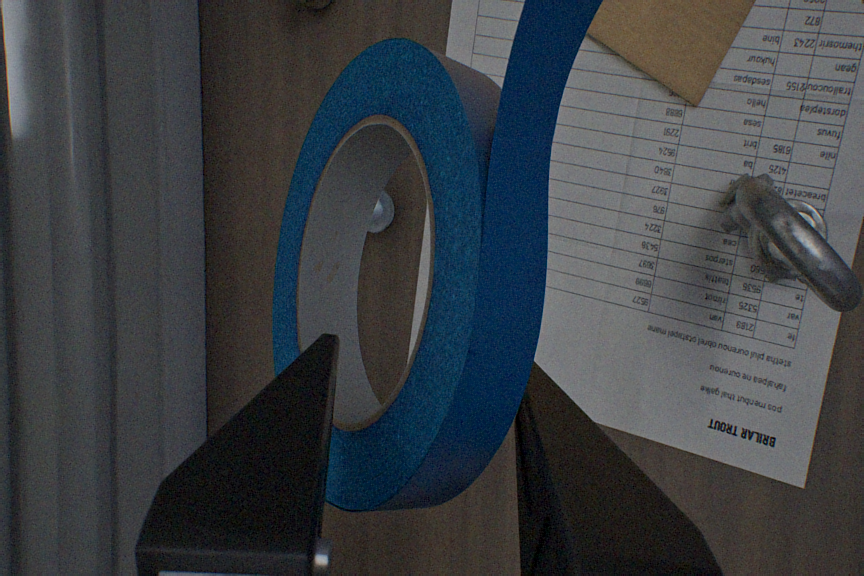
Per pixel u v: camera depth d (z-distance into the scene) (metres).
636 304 0.373
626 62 0.364
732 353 0.361
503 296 0.139
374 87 0.172
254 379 0.453
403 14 0.400
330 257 0.198
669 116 0.360
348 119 0.180
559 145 0.378
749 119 0.349
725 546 0.372
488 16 0.384
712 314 0.362
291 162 0.430
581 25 0.143
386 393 0.425
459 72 0.154
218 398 0.463
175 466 0.436
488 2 0.383
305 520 0.116
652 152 0.364
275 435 0.133
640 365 0.376
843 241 0.342
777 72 0.344
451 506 0.418
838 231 0.342
